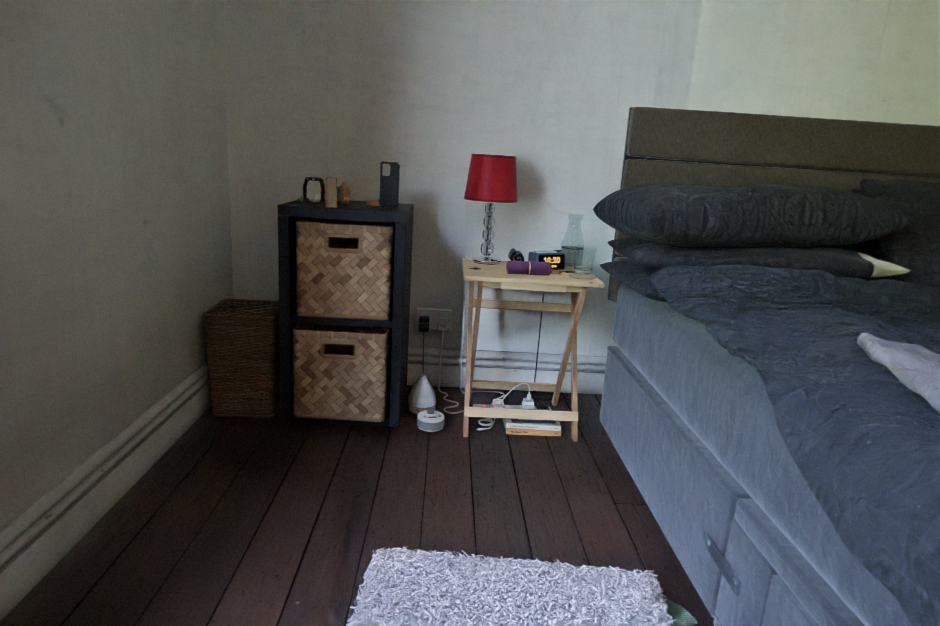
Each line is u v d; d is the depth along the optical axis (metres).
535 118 2.401
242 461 1.919
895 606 0.763
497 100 2.381
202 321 2.234
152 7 1.750
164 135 1.863
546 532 1.647
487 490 1.839
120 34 1.591
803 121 1.996
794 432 0.894
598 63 2.357
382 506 1.720
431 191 2.459
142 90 1.718
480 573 1.393
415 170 2.437
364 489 1.801
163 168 1.868
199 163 2.133
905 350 1.006
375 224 2.368
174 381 2.024
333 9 2.287
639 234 1.696
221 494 1.730
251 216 2.464
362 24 2.302
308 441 2.078
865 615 0.816
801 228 1.612
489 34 2.322
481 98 2.377
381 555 1.412
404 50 2.328
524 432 2.227
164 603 1.308
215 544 1.512
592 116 2.405
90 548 1.468
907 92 2.058
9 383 1.249
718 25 1.991
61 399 1.423
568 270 2.267
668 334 1.577
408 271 2.284
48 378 1.372
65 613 1.264
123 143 1.633
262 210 2.460
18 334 1.267
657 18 2.324
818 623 0.907
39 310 1.329
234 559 1.463
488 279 2.045
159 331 1.898
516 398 2.573
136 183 1.712
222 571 1.418
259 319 2.126
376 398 2.148
